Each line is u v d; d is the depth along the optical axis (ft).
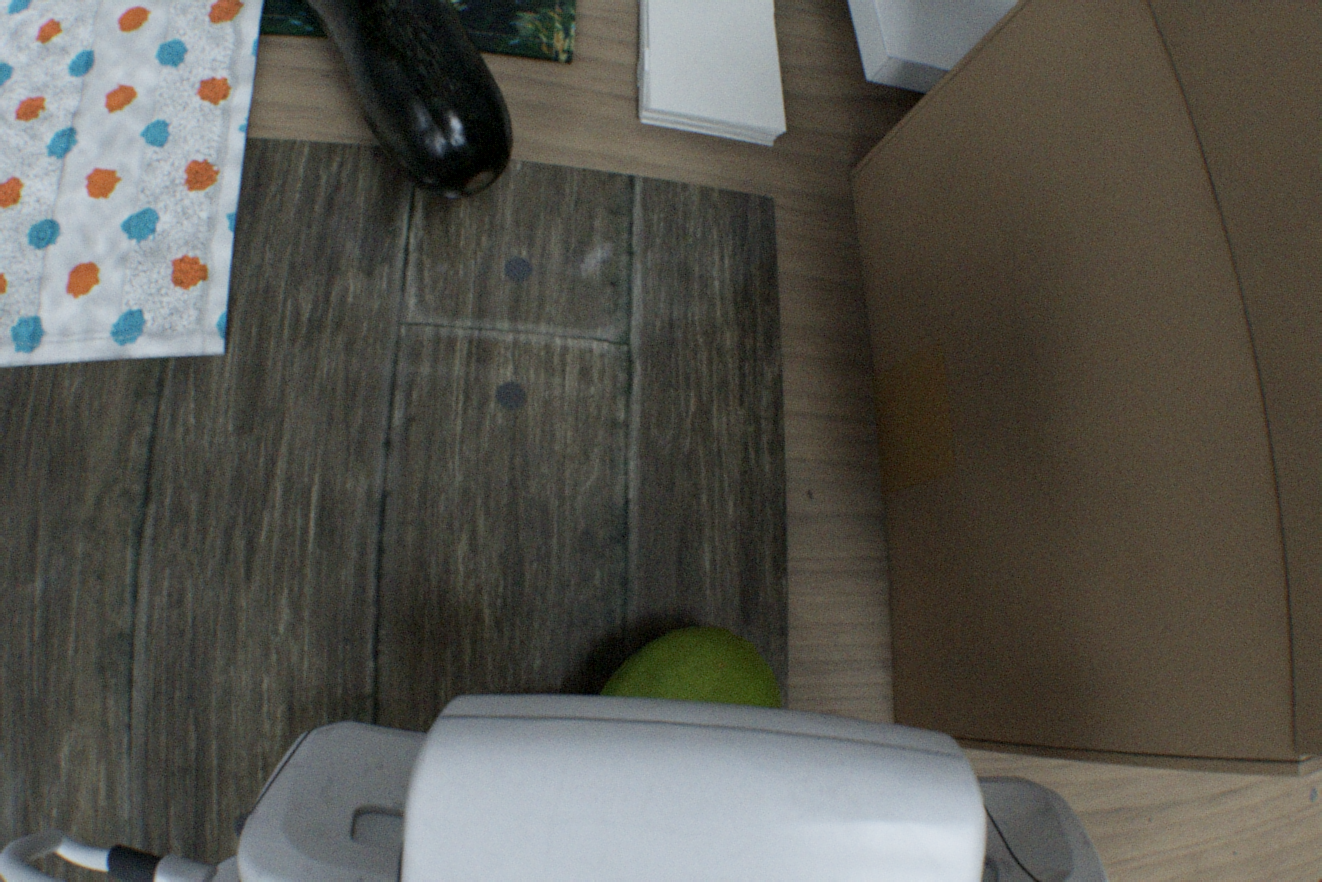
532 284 1.025
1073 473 0.753
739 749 0.287
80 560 0.821
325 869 0.512
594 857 0.272
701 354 1.063
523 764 0.283
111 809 0.773
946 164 0.956
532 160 1.067
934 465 0.982
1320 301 0.455
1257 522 0.542
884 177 1.096
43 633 0.792
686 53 1.118
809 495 1.067
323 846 0.536
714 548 1.015
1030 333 0.818
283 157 0.976
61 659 0.792
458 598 0.926
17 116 0.879
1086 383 0.738
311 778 0.618
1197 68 0.557
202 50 0.962
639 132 1.117
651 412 1.030
